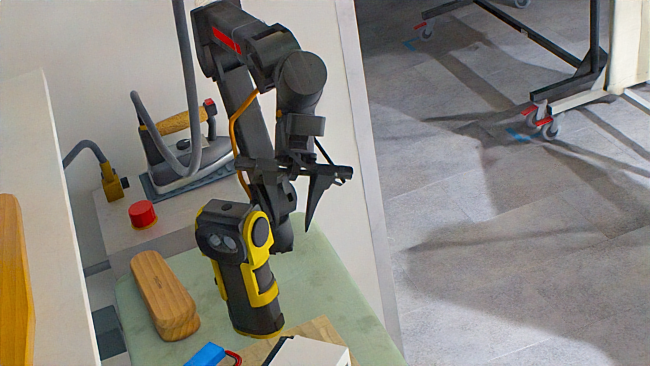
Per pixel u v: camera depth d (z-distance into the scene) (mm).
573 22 3974
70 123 1995
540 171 3196
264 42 1284
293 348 1392
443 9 4150
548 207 3027
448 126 3597
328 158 1303
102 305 2261
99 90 1968
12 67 1905
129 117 2015
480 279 2845
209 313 1588
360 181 2220
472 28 4201
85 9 1872
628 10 2717
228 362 1472
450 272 2911
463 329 2694
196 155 1453
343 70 2057
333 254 1626
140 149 2060
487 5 4030
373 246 2328
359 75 2069
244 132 1554
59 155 1089
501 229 3007
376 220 2288
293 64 1213
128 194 1998
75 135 2012
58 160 1054
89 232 2146
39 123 1152
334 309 1503
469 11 4349
